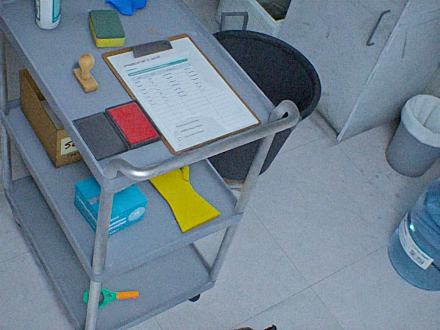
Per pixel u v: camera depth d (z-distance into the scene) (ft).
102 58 4.631
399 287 7.278
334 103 8.268
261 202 7.660
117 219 4.896
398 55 7.613
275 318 6.691
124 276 6.080
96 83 4.376
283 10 9.758
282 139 7.338
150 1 5.187
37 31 4.673
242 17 9.180
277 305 6.796
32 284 6.368
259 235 7.339
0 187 7.026
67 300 5.803
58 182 5.234
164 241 5.080
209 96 4.586
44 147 5.407
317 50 8.223
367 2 7.280
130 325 5.764
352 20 7.557
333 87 8.190
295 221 7.581
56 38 4.667
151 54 4.749
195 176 5.578
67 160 5.324
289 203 7.741
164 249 4.985
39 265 6.518
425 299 7.246
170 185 5.374
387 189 8.235
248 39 7.707
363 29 7.457
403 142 8.132
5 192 6.362
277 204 7.692
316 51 8.245
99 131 4.162
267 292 6.873
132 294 5.924
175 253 6.363
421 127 7.771
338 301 6.987
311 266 7.212
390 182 8.328
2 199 6.932
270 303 6.794
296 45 8.534
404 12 6.935
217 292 6.746
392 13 7.032
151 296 6.004
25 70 5.349
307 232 7.512
